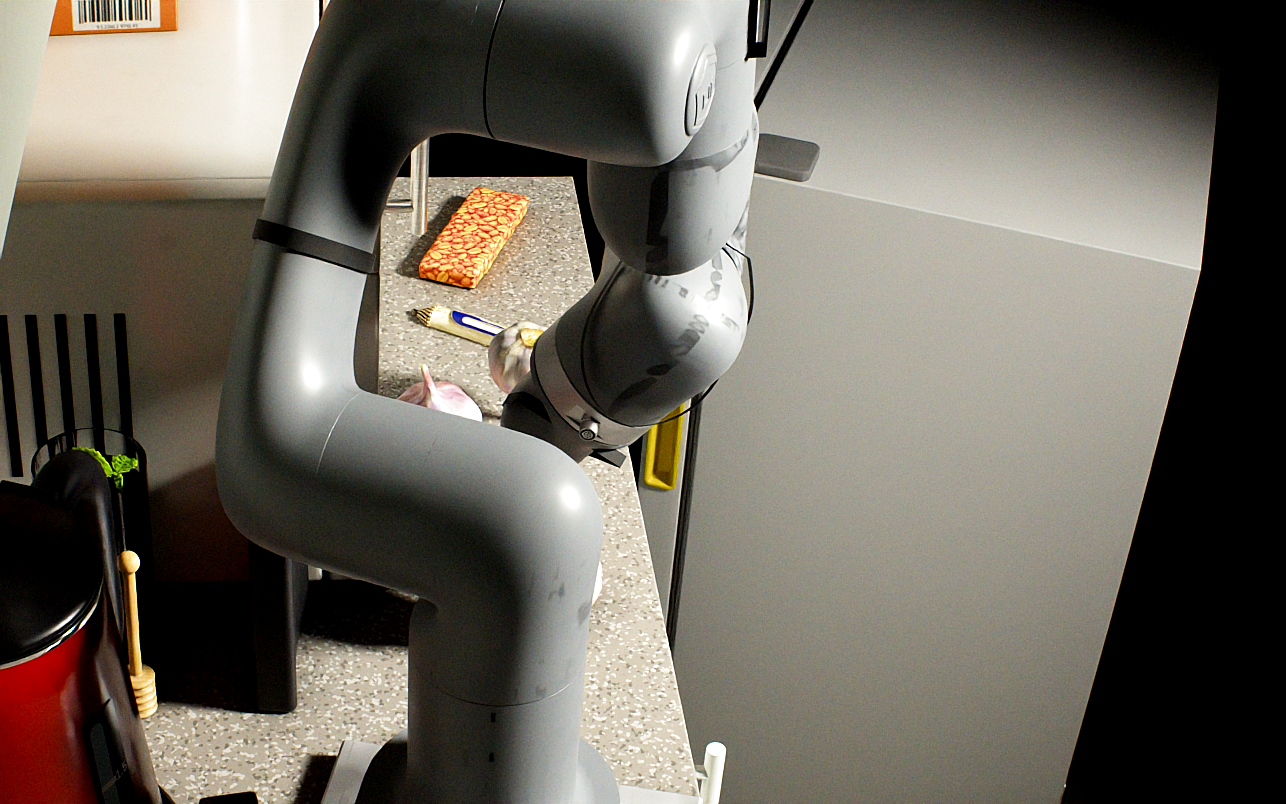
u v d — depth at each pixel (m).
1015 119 1.971
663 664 1.274
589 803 1.056
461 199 1.679
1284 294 3.104
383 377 1.484
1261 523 2.910
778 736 2.191
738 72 1.030
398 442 0.936
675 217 1.072
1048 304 1.842
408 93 0.948
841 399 1.951
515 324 1.428
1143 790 2.496
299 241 0.943
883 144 1.913
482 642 0.945
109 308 1.162
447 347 1.518
